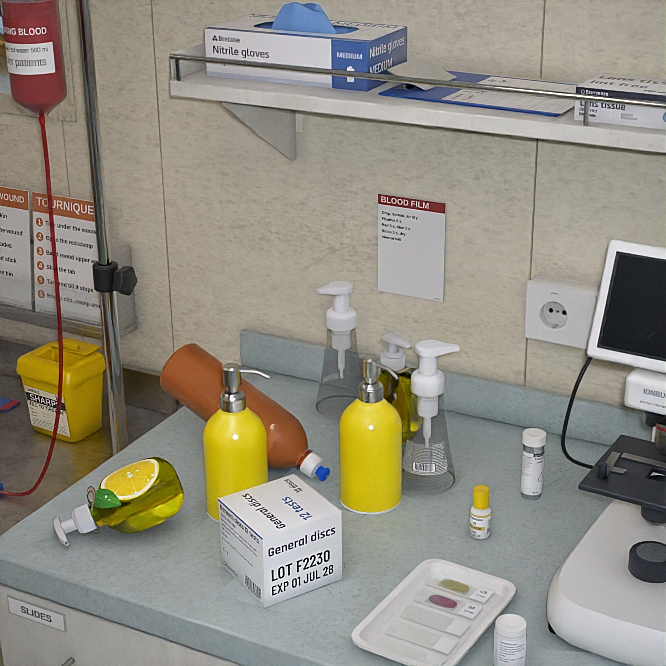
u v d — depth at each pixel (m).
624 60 1.618
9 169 2.173
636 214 1.681
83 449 2.066
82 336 2.232
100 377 2.089
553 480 1.719
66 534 1.608
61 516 1.648
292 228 1.944
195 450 1.807
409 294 1.884
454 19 1.705
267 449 1.715
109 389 1.947
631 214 1.684
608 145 1.437
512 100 1.550
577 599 1.375
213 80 1.685
